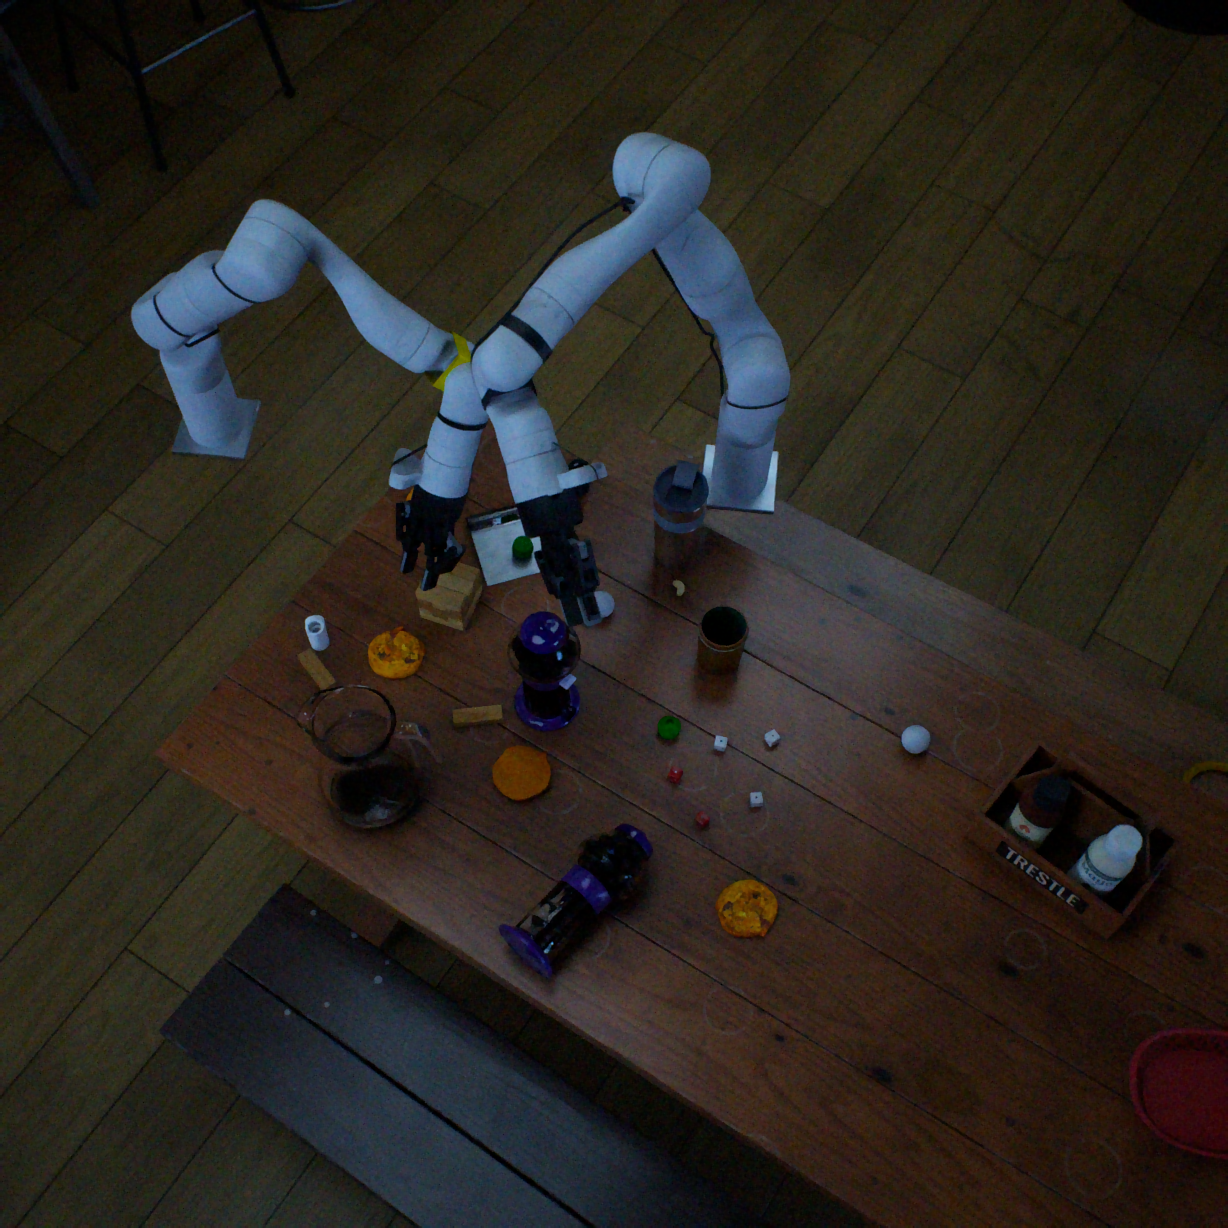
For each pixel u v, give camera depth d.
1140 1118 1.926
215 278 1.927
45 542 3.278
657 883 2.122
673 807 2.179
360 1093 2.266
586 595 1.805
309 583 2.360
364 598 2.348
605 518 2.428
